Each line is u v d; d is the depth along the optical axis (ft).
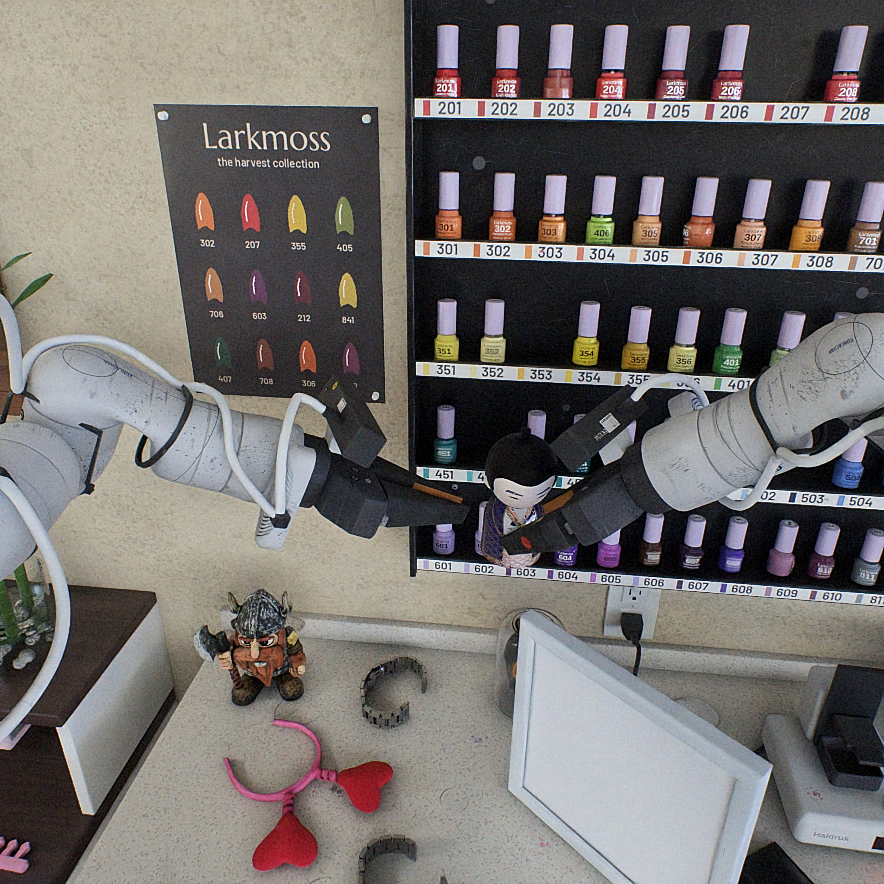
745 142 2.363
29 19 2.474
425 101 2.215
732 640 3.250
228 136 2.557
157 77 2.506
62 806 3.142
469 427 2.925
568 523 1.974
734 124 2.344
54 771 3.304
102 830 3.173
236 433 1.862
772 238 2.480
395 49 2.382
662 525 2.909
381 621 3.411
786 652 3.243
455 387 2.857
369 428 1.852
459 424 2.925
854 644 3.182
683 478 1.816
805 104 2.099
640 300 2.624
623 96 2.238
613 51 2.182
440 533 2.988
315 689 3.170
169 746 2.883
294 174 2.586
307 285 2.759
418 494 2.130
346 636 3.441
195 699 3.110
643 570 2.959
